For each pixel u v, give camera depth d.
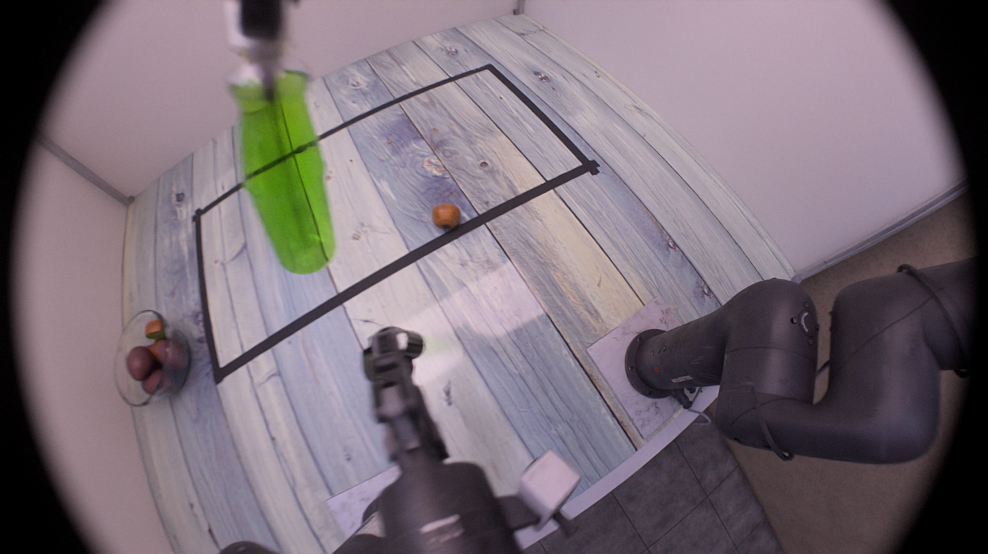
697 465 1.220
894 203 0.313
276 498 0.417
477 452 0.464
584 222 0.612
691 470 1.213
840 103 0.332
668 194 0.646
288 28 0.113
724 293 0.564
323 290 0.554
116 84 0.397
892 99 0.241
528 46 0.846
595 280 0.569
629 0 0.589
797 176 0.487
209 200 0.634
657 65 0.653
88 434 0.304
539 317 0.544
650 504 1.165
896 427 0.100
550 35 0.879
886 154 0.294
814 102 0.377
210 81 0.586
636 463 0.459
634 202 0.634
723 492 1.163
